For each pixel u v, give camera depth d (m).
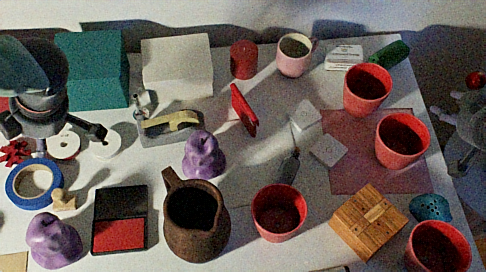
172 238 0.882
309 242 1.006
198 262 0.943
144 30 1.223
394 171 1.091
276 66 1.240
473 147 0.860
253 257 0.989
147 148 1.115
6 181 1.043
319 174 1.085
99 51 1.099
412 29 1.324
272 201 1.015
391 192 1.065
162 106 1.174
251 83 1.212
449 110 1.707
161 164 1.094
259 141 1.127
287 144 1.124
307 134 1.138
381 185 1.073
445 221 1.007
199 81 1.122
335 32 1.301
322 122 1.155
